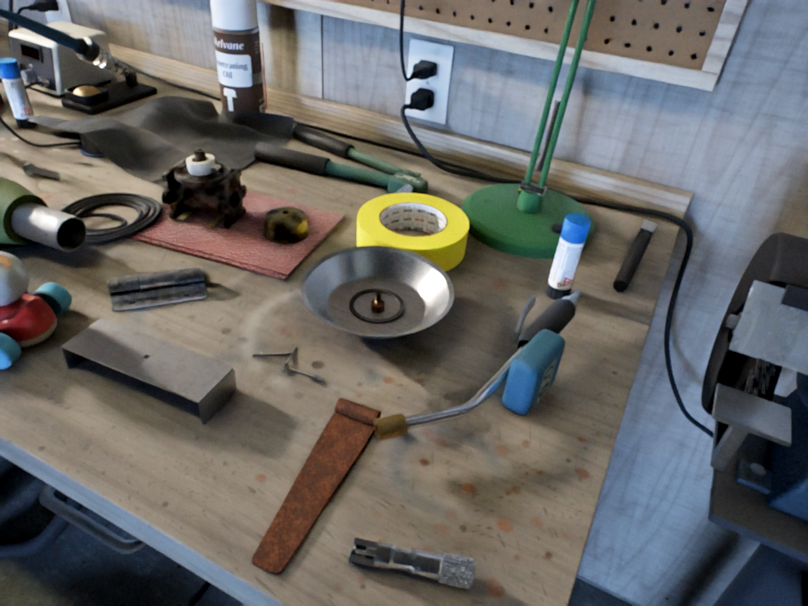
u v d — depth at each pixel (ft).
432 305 1.966
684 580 3.916
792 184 2.468
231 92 2.998
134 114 3.132
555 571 1.327
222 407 1.637
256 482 1.456
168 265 2.148
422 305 1.995
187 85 3.622
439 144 3.037
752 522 1.808
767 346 1.651
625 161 2.724
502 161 2.926
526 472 1.532
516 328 1.812
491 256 2.340
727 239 2.695
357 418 1.610
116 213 2.408
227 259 2.177
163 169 2.713
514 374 1.607
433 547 1.352
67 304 1.871
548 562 1.342
